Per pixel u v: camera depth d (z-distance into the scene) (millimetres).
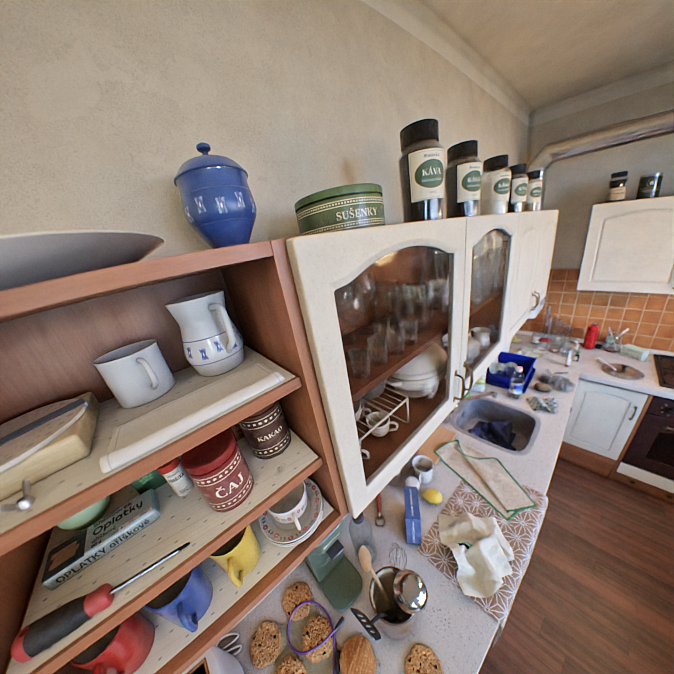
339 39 536
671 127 975
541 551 1296
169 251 423
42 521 185
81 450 247
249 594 371
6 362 300
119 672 272
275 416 418
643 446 1349
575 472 1672
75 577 280
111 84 316
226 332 359
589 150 1237
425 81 772
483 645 559
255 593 371
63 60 275
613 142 1147
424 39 725
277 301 310
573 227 1627
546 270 1387
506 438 1297
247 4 398
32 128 275
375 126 672
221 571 408
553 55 950
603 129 1155
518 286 973
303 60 495
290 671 569
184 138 396
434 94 817
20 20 238
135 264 190
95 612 235
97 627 228
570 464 1738
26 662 200
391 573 659
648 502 1362
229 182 344
